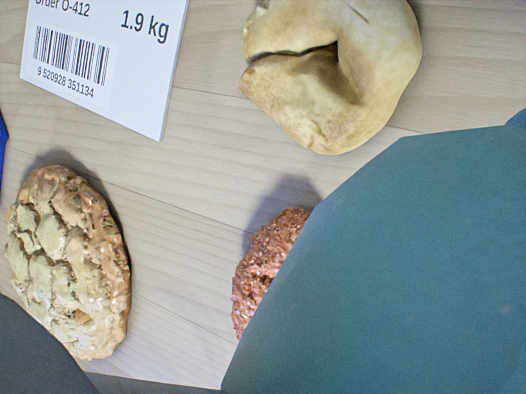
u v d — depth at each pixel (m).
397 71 0.117
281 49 0.132
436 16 0.123
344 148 0.132
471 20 0.118
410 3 0.126
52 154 0.226
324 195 0.150
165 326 0.200
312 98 0.128
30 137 0.235
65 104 0.214
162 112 0.180
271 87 0.133
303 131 0.132
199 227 0.181
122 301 0.204
